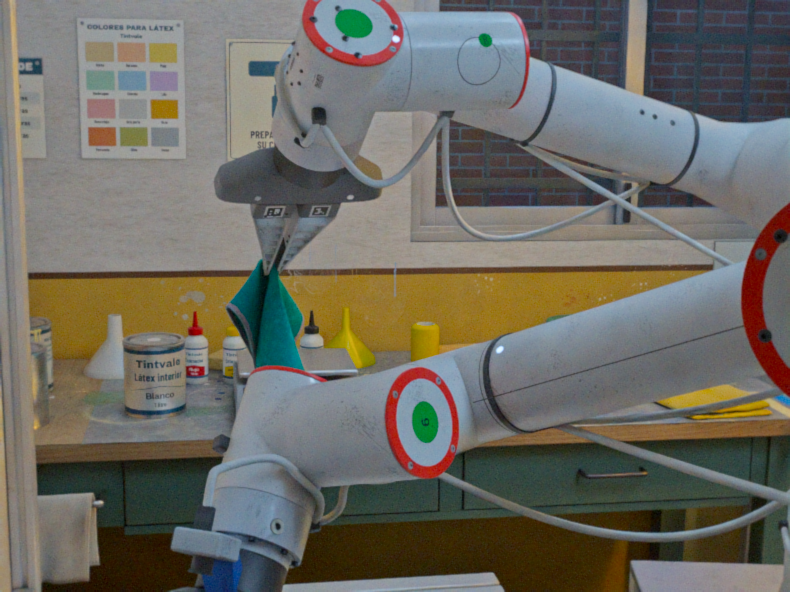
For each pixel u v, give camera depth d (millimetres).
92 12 2343
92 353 2464
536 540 2706
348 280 2525
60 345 2450
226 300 2490
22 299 1339
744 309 570
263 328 1165
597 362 810
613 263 2617
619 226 2614
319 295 2521
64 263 2422
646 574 1549
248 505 855
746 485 672
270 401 896
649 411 2117
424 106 936
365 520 2032
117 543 2546
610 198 1112
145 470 1948
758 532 2175
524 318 2606
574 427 873
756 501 2181
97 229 2420
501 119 1064
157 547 2562
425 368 840
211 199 2447
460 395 877
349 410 827
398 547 2654
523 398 854
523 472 2059
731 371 764
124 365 2038
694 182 1153
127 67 2371
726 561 2797
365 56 873
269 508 856
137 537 2550
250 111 2426
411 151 2498
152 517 1965
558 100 1070
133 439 1910
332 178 1013
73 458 1889
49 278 2422
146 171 2416
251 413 899
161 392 2022
